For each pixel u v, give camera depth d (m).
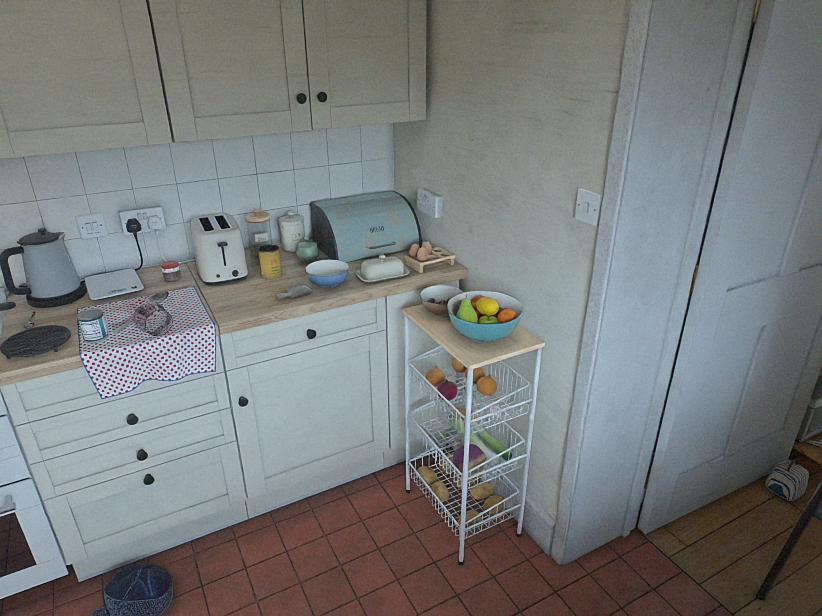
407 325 2.061
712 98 1.497
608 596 1.975
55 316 1.875
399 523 2.265
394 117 2.141
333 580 2.037
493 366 2.214
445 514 2.118
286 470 2.215
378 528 2.243
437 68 2.110
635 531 2.224
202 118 1.831
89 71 1.650
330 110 2.017
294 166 2.367
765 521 2.264
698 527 2.239
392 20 2.005
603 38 1.431
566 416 1.885
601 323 1.652
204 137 1.856
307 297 1.992
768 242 1.819
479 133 1.970
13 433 1.667
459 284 2.306
